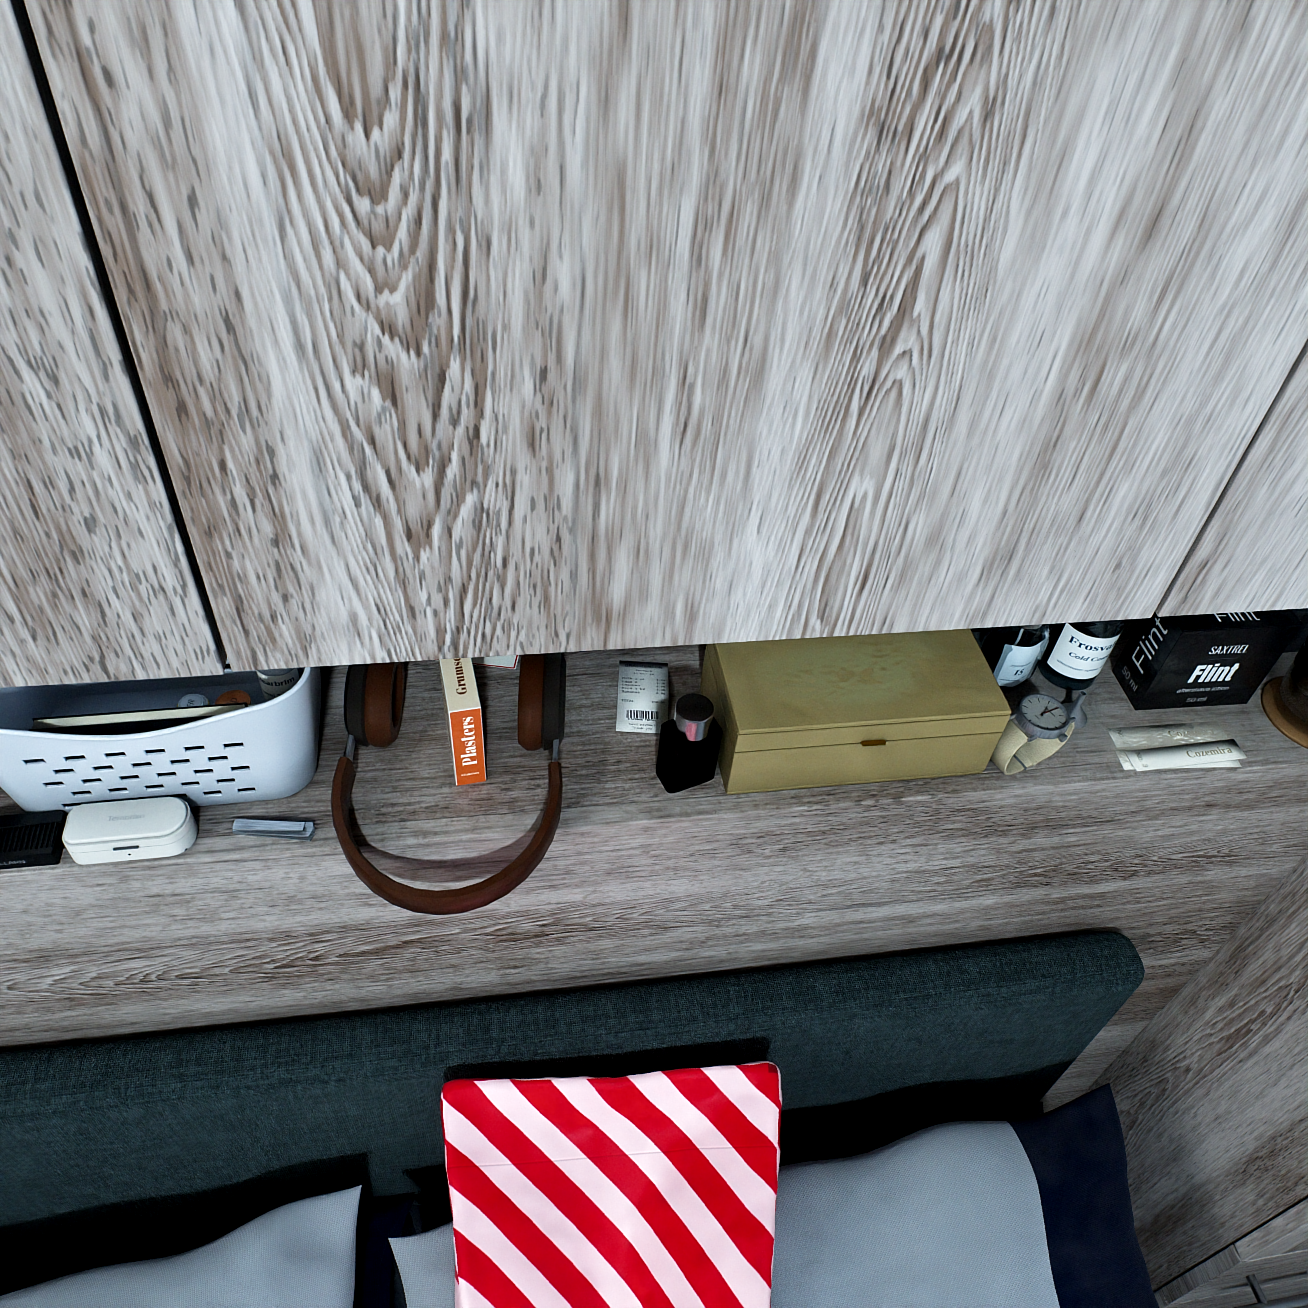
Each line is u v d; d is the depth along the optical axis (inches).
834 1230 33.52
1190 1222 45.26
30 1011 31.68
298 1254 32.43
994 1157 35.37
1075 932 39.13
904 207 12.90
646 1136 32.28
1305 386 15.96
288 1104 33.27
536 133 11.61
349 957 32.25
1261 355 15.40
